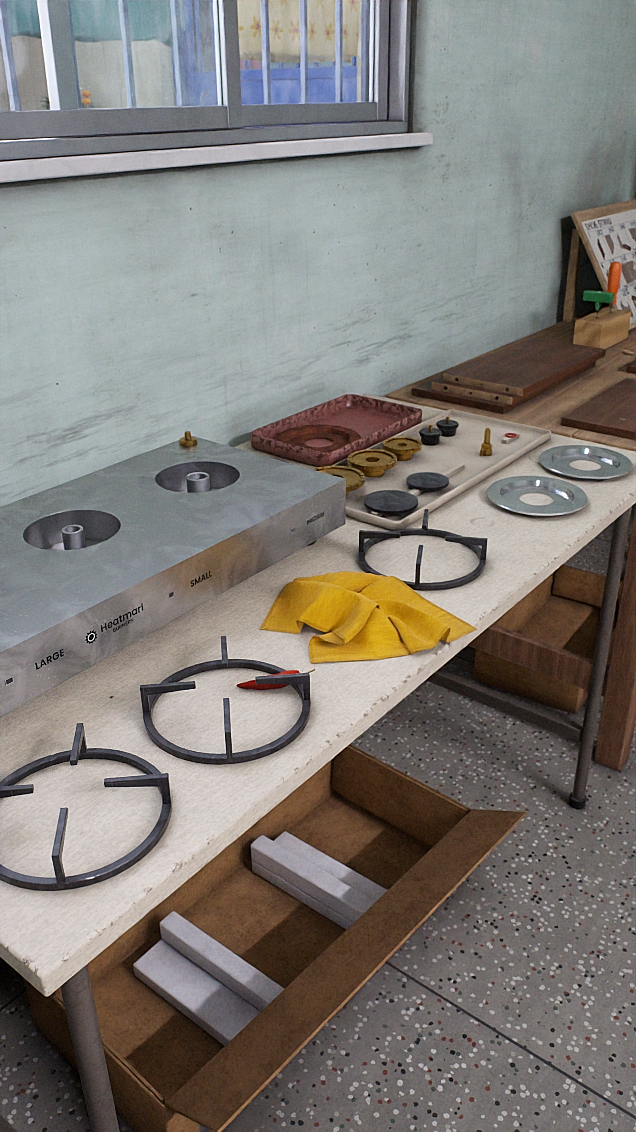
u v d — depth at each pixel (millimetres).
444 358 2167
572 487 1418
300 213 1626
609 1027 1436
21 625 907
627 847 1780
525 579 1174
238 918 1632
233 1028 1405
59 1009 1322
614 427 1711
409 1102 1333
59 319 1292
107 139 1283
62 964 663
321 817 1859
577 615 2562
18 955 667
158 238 1391
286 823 1822
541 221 2359
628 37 2460
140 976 1510
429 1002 1481
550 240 2429
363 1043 1418
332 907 1605
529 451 1584
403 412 1740
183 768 852
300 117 1629
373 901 1575
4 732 902
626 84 2532
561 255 2508
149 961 1517
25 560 1034
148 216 1364
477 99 1967
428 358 2110
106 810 802
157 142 1352
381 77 1771
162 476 1283
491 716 2161
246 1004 1442
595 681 1735
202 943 1500
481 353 2302
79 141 1249
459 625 1072
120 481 1243
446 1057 1395
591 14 2262
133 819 792
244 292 1571
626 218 2612
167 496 1195
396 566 1210
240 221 1516
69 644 930
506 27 1979
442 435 1650
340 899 1582
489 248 2187
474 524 1324
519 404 1887
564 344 2146
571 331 2466
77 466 1392
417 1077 1367
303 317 1715
